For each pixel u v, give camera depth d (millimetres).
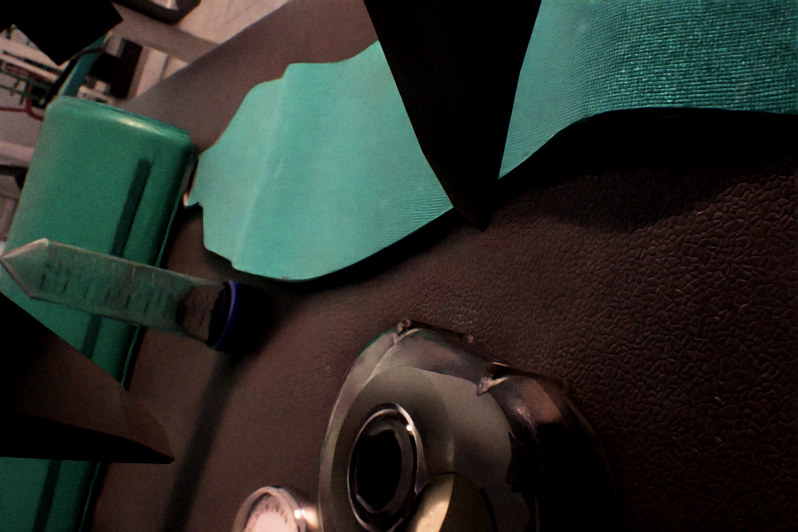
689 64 158
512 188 217
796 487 124
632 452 157
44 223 497
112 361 500
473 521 174
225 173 425
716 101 152
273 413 312
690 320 154
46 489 490
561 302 188
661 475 149
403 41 125
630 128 183
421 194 245
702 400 146
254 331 351
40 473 490
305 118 332
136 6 1160
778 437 130
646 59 166
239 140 423
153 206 498
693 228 160
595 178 190
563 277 190
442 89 121
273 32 449
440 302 231
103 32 90
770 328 138
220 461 346
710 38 156
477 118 118
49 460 491
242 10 2721
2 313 121
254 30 486
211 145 493
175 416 416
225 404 359
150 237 500
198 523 349
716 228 155
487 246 220
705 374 148
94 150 490
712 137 161
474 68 108
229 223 399
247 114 427
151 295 331
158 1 3799
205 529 341
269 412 315
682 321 156
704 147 162
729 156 156
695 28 159
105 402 129
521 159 205
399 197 256
